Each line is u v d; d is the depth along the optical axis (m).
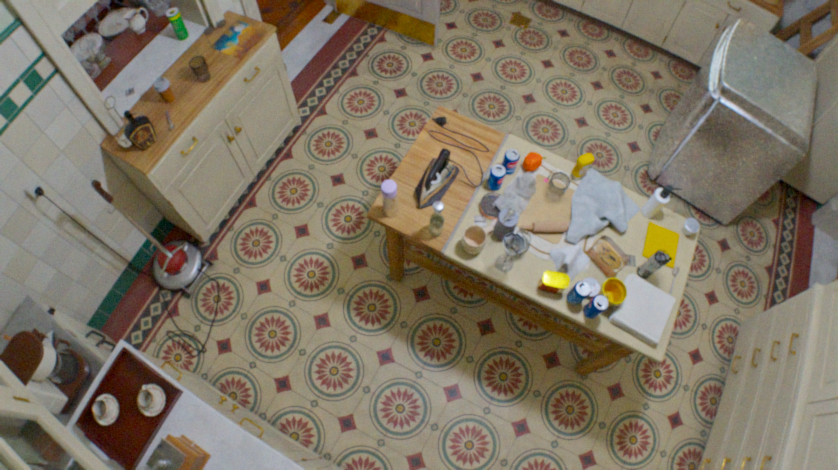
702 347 2.512
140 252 2.634
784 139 2.079
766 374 1.950
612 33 3.579
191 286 2.637
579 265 1.841
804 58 2.235
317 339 2.555
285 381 2.456
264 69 2.436
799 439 1.531
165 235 2.796
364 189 2.947
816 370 1.629
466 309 2.628
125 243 2.481
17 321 1.774
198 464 1.441
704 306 2.618
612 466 2.255
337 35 3.524
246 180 2.788
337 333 2.570
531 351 2.526
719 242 2.796
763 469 1.615
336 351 2.528
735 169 2.431
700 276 2.700
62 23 1.527
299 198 2.921
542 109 3.221
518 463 2.278
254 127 2.618
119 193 2.284
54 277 2.064
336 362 2.503
